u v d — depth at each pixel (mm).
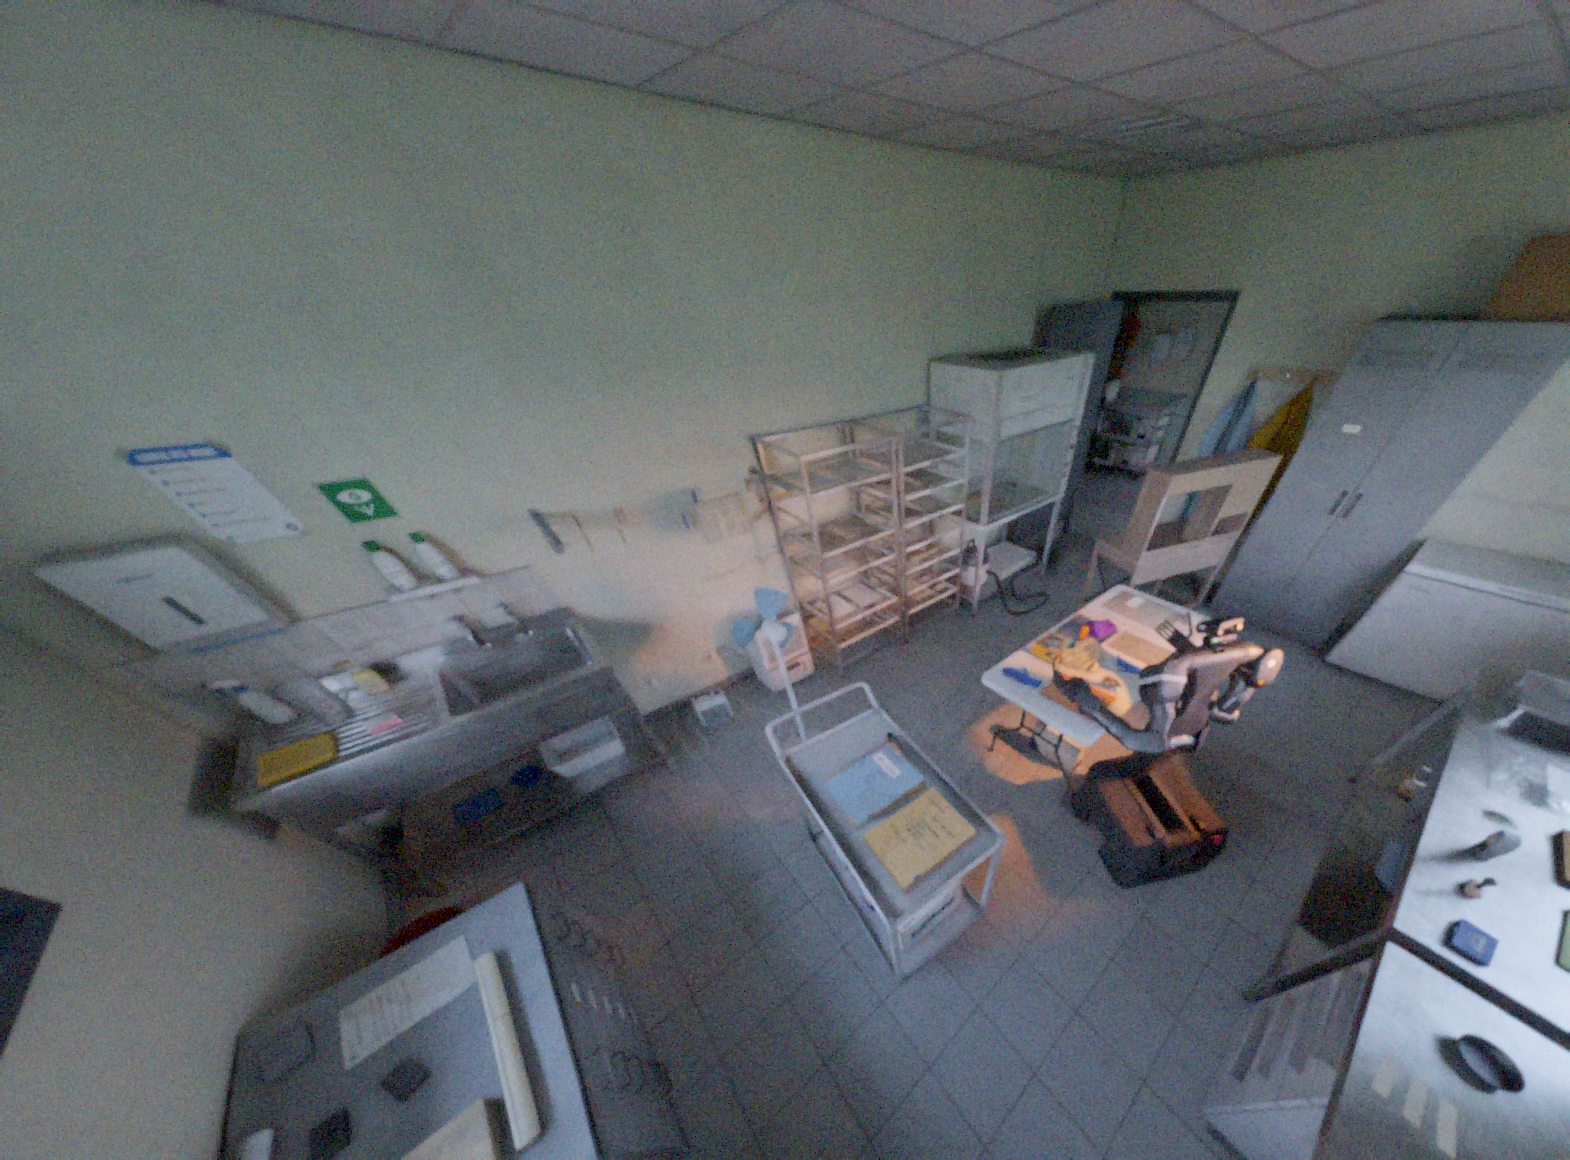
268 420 1618
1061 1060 1777
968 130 2242
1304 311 3210
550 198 1766
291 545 1780
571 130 1726
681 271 2096
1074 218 3397
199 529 1641
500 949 1516
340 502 1797
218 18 1280
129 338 1409
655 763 2872
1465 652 2987
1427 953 1266
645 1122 1411
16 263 1268
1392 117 2305
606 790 2722
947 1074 1746
